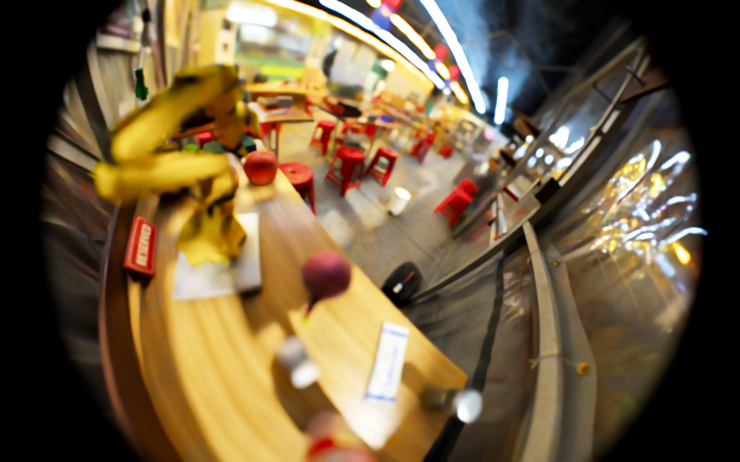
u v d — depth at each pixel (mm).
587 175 1369
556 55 649
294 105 2520
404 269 1232
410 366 185
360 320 217
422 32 2100
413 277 1207
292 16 1799
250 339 142
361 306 233
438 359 201
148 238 122
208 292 143
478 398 101
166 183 76
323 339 180
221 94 107
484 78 2659
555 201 361
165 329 86
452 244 1859
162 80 250
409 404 141
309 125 2957
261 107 1038
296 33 3107
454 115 6503
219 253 155
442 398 121
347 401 130
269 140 1331
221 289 155
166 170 73
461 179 2939
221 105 125
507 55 1405
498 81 2326
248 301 173
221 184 163
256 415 81
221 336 126
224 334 130
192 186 238
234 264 185
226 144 172
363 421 114
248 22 1865
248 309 166
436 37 2148
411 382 167
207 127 598
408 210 1998
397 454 83
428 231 1855
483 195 2475
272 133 2237
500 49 1339
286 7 1357
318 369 150
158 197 178
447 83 2406
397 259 1410
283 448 62
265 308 178
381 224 1647
